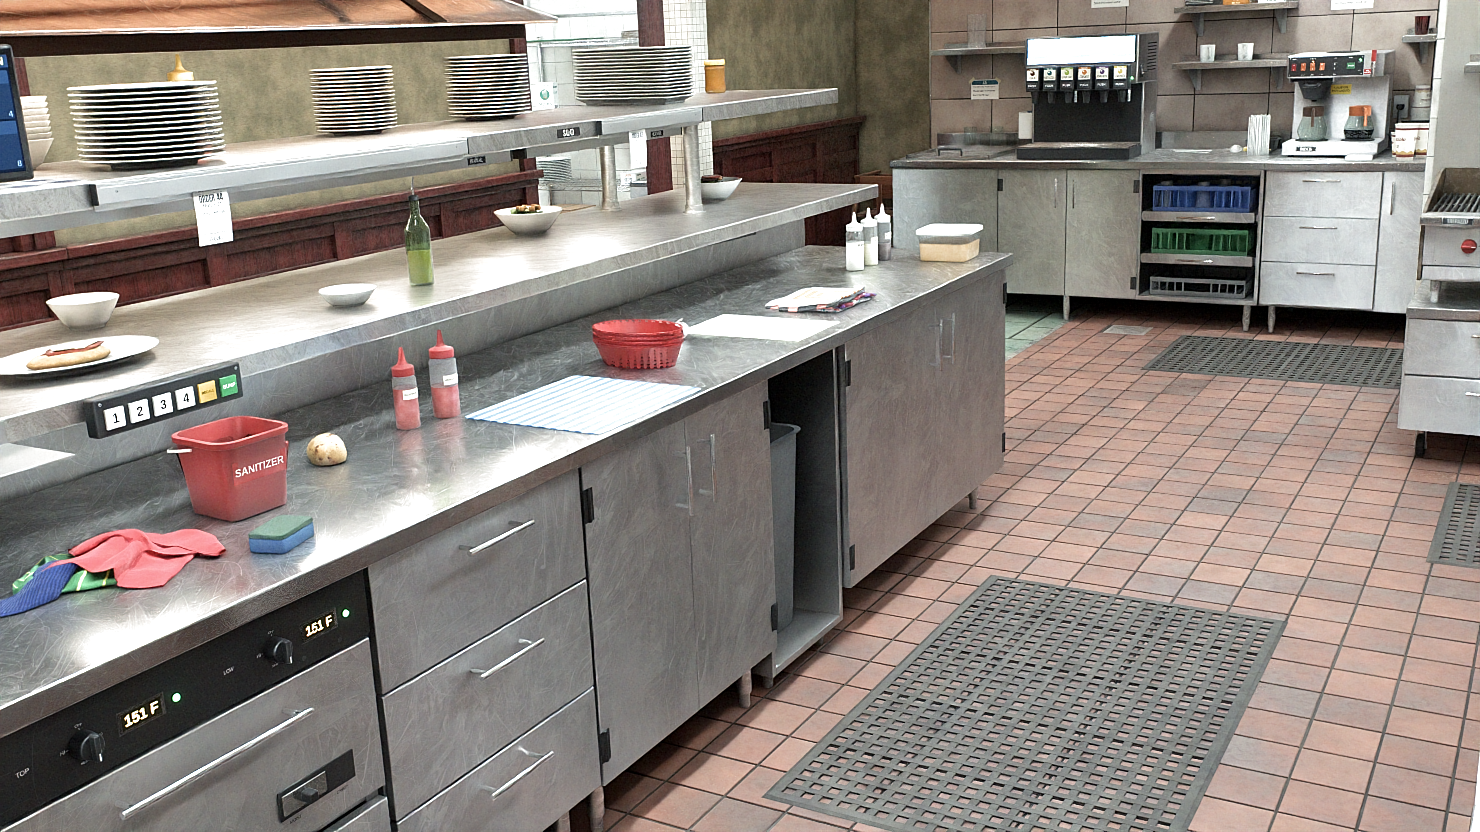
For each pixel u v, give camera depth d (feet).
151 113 8.908
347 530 7.772
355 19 10.476
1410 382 17.438
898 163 27.584
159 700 6.595
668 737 11.643
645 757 11.337
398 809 8.095
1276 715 11.579
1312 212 24.149
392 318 9.888
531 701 9.087
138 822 6.571
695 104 14.294
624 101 14.742
